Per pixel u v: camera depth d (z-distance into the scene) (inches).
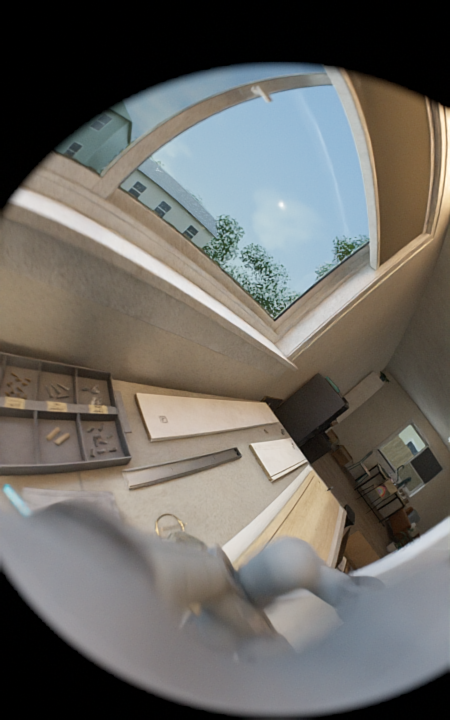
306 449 101.47
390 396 174.34
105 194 4.77
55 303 6.30
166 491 11.34
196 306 13.84
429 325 67.45
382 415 175.57
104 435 9.76
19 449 3.46
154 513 9.33
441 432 135.48
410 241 25.52
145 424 13.44
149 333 14.51
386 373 178.23
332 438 170.02
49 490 4.29
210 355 22.27
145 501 9.44
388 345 90.10
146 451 12.28
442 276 40.67
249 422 28.27
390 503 158.37
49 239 2.95
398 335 86.93
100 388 11.52
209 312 15.16
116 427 10.99
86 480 6.86
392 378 175.24
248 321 26.44
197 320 16.32
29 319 5.00
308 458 101.26
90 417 9.13
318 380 50.46
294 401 52.42
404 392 168.81
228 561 2.30
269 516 17.41
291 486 25.08
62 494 4.92
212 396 26.19
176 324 15.14
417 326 77.42
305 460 34.37
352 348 54.72
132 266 8.06
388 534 129.91
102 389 11.66
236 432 24.74
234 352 23.67
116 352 13.32
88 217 5.22
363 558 58.33
